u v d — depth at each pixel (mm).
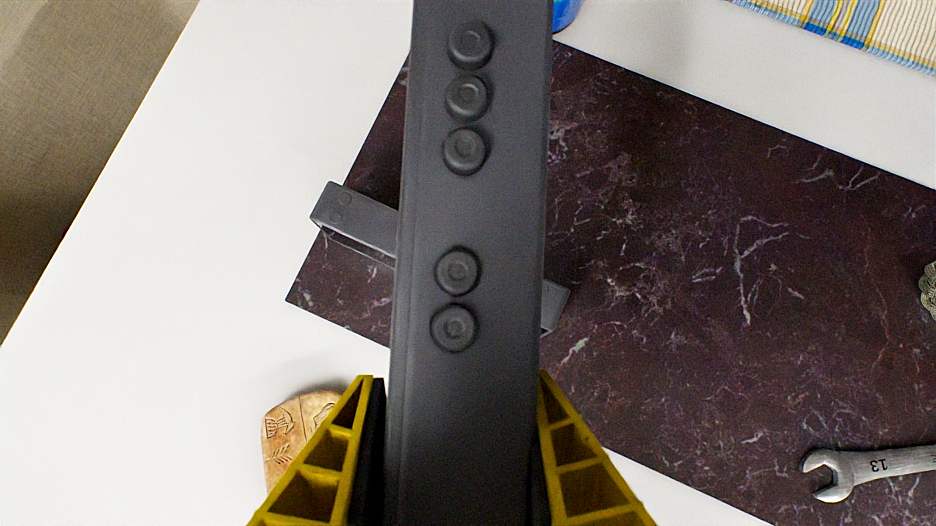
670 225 385
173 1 1179
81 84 1080
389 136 399
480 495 95
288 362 377
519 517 95
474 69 102
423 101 101
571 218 387
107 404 375
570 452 103
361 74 410
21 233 1089
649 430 363
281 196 396
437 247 99
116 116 1182
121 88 1166
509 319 98
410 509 95
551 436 99
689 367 369
